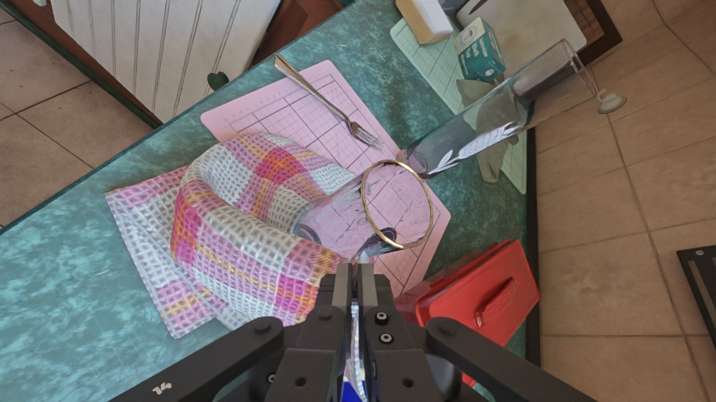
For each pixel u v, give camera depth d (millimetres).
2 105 861
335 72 408
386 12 577
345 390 217
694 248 391
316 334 83
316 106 361
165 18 679
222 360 73
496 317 314
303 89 358
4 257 167
